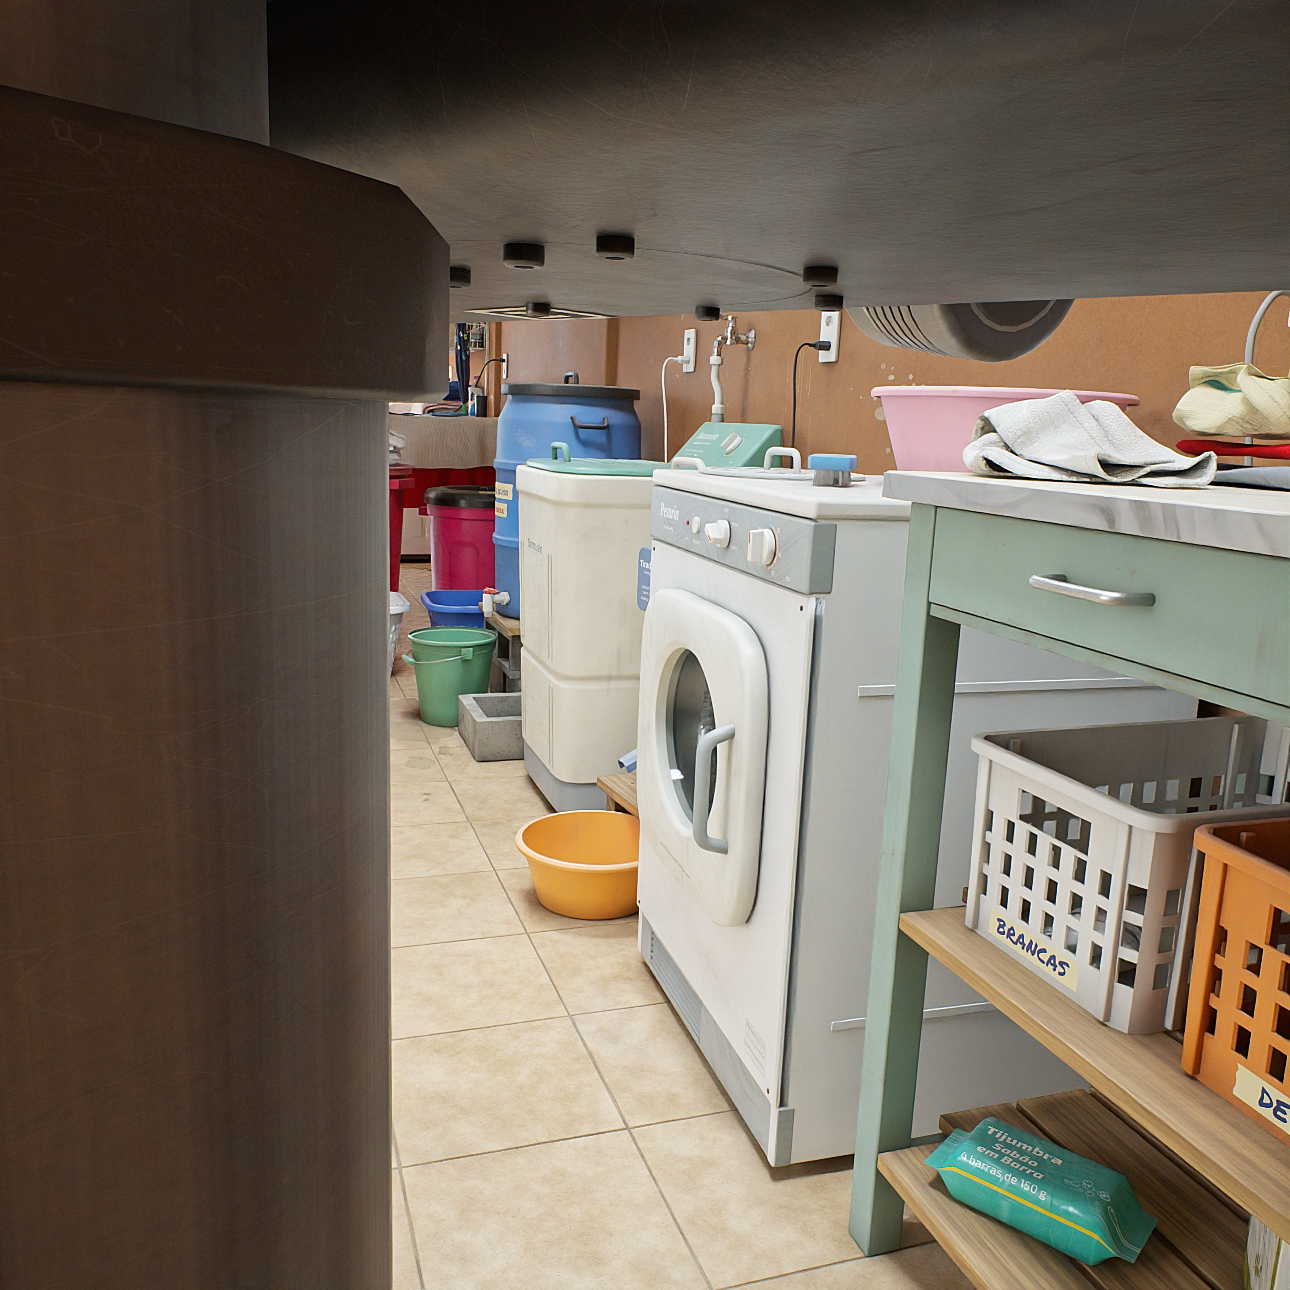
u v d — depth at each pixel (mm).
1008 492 960
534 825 2253
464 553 4632
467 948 1980
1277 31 84
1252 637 759
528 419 3307
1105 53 91
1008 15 89
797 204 156
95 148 65
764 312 2767
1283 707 744
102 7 80
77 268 65
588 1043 1694
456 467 5329
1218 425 1094
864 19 96
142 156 67
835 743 1296
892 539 1265
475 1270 1236
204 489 75
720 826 1422
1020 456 1108
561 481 2383
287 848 86
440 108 132
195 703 77
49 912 72
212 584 77
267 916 85
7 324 63
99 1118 77
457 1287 1211
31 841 70
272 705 83
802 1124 1392
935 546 1110
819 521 1235
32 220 63
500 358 5567
